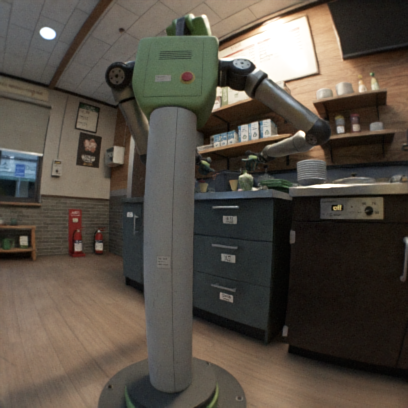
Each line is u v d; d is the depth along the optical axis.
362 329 0.710
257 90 0.686
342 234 0.807
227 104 1.769
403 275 0.611
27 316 1.078
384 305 0.669
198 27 0.728
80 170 3.265
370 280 0.718
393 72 1.124
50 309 1.249
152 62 0.610
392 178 0.891
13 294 1.336
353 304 0.749
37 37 1.712
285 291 1.232
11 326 0.916
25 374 0.607
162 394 0.546
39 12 1.391
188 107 0.614
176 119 0.597
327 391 0.648
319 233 0.870
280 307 1.178
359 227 0.764
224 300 1.228
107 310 1.398
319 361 0.858
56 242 2.940
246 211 1.169
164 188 0.585
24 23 1.462
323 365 0.822
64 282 1.840
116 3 1.517
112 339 1.039
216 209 1.299
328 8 1.307
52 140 2.876
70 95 3.036
